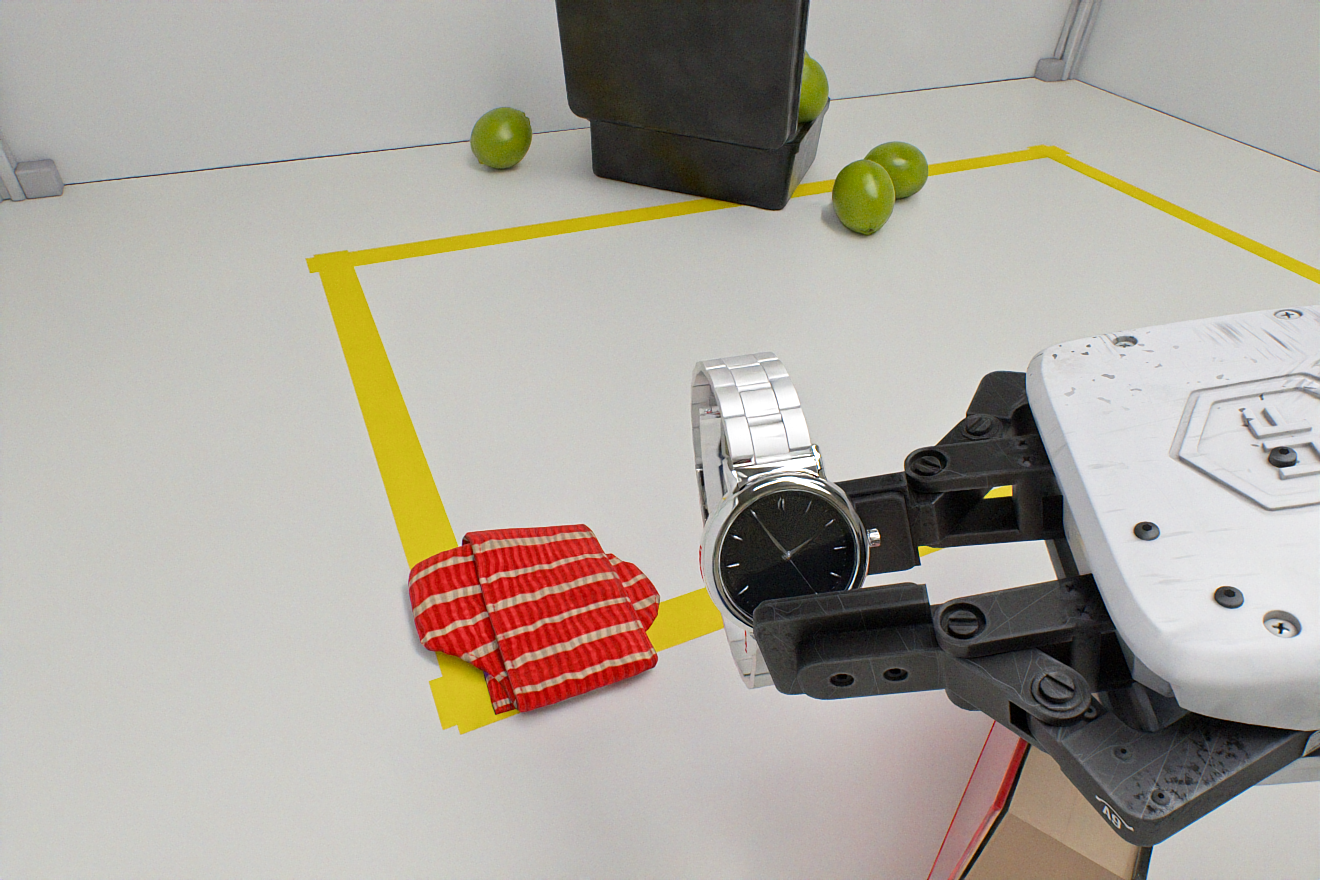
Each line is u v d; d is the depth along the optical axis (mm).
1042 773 228
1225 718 147
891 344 673
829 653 187
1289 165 1036
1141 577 156
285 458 534
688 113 776
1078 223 873
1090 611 169
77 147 817
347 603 447
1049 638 171
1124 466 174
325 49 857
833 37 1099
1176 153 1052
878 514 210
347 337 644
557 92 986
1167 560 157
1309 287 784
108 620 432
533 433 565
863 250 802
